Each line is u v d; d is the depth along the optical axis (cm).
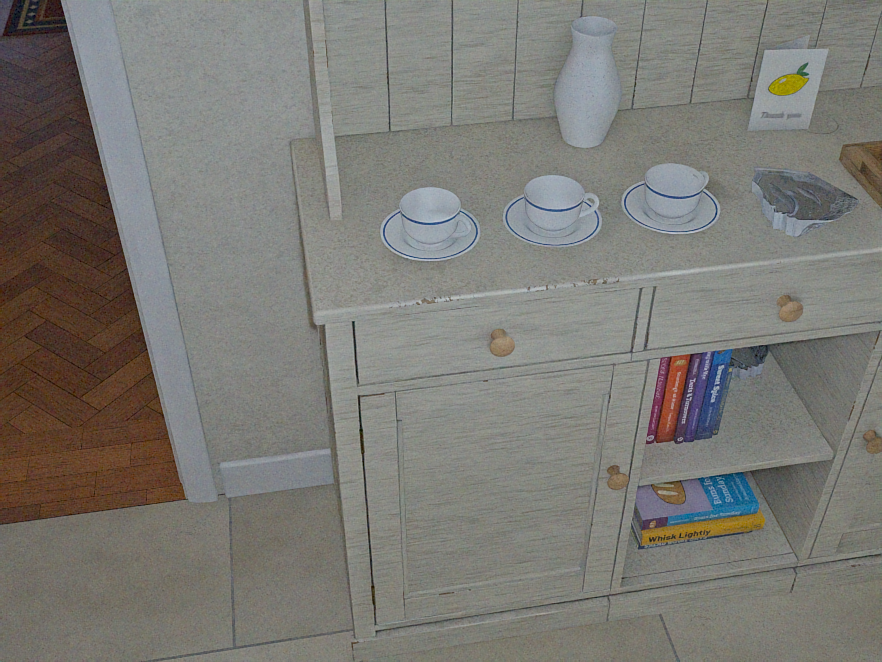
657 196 155.4
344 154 175.5
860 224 159.3
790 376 201.8
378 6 166.1
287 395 218.5
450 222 150.6
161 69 168.3
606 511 186.7
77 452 244.0
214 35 166.2
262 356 210.5
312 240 156.8
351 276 150.0
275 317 204.7
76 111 367.0
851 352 178.4
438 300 146.4
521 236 154.3
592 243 155.9
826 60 187.1
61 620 209.5
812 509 199.3
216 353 208.0
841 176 169.6
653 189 155.2
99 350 271.2
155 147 176.9
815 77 174.8
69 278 294.4
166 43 165.7
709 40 180.4
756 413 195.5
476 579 194.5
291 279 199.5
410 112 179.2
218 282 197.0
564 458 176.9
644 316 157.7
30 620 209.5
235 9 164.2
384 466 169.0
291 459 228.6
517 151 176.0
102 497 233.6
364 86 174.5
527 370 160.7
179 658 202.9
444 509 180.0
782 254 153.6
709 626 207.8
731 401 197.9
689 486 210.9
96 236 309.8
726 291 157.3
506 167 172.2
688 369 178.7
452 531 184.2
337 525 227.3
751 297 159.0
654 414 184.8
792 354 199.9
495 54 175.0
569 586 199.7
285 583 215.9
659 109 186.7
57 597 213.6
